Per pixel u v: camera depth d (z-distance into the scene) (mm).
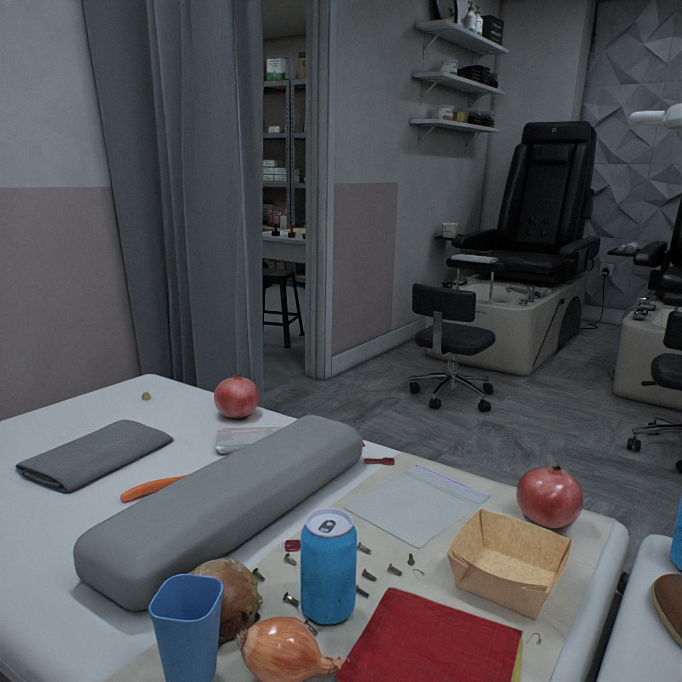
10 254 1750
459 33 3525
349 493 973
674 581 731
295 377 3291
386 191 3460
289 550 822
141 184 1954
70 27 1783
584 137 3954
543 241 4113
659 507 2107
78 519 890
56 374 1937
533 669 643
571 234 3940
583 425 2763
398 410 2878
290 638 593
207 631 578
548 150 4035
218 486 834
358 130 3115
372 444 1148
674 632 687
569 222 3911
